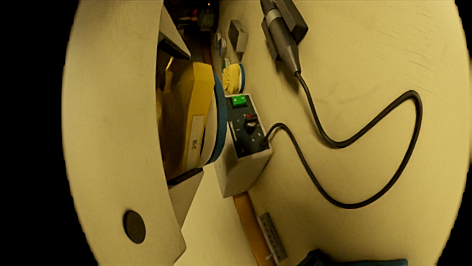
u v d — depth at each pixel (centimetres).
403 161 8.0
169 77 6.4
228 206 39.0
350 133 13.8
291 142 22.9
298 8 18.5
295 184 22.7
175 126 8.3
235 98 29.4
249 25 32.1
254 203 39.0
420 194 5.6
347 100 13.9
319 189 17.5
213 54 69.7
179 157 7.9
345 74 13.8
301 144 20.9
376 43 10.0
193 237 29.0
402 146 8.3
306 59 18.6
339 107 14.9
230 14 43.8
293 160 22.8
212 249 29.4
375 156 11.1
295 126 21.8
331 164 16.3
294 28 16.6
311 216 19.5
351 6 11.6
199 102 7.5
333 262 14.9
